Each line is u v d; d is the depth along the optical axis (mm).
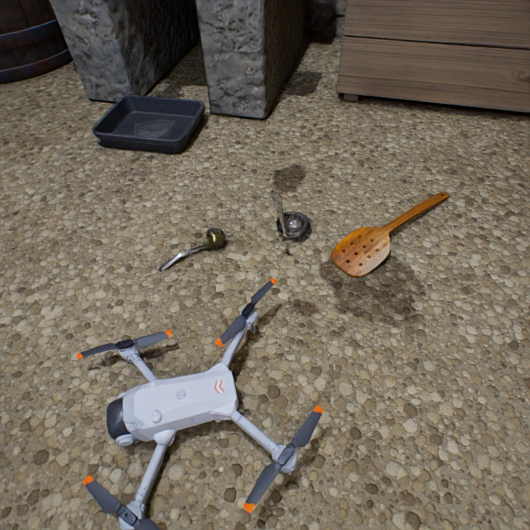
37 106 1079
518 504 435
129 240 723
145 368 523
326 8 1314
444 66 917
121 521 407
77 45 967
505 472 456
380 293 632
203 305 623
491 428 489
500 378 532
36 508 442
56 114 1046
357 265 658
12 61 1132
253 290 641
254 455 474
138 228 744
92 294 642
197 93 1110
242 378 541
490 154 885
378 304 618
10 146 945
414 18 860
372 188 811
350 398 519
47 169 879
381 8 862
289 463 413
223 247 707
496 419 496
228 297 633
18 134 982
